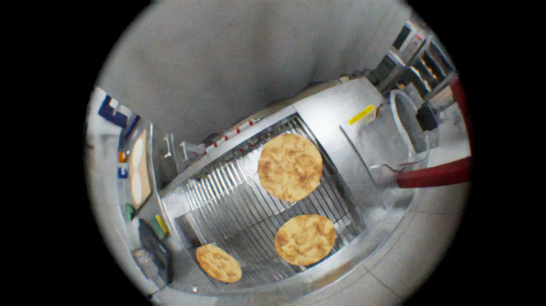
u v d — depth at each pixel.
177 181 0.305
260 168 0.302
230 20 0.127
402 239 0.126
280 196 0.283
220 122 0.441
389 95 1.172
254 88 0.385
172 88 0.194
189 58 0.161
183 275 0.189
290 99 1.395
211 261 0.229
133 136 0.377
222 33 0.152
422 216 0.112
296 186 0.287
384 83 0.925
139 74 0.086
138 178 0.280
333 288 0.137
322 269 0.226
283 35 0.231
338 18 0.194
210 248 0.245
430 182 0.120
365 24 0.207
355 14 0.152
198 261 0.231
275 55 0.302
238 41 0.192
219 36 0.157
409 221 0.150
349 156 0.316
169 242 0.237
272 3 0.120
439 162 0.139
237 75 0.298
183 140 0.701
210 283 0.197
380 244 0.171
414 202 0.182
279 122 0.360
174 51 0.116
